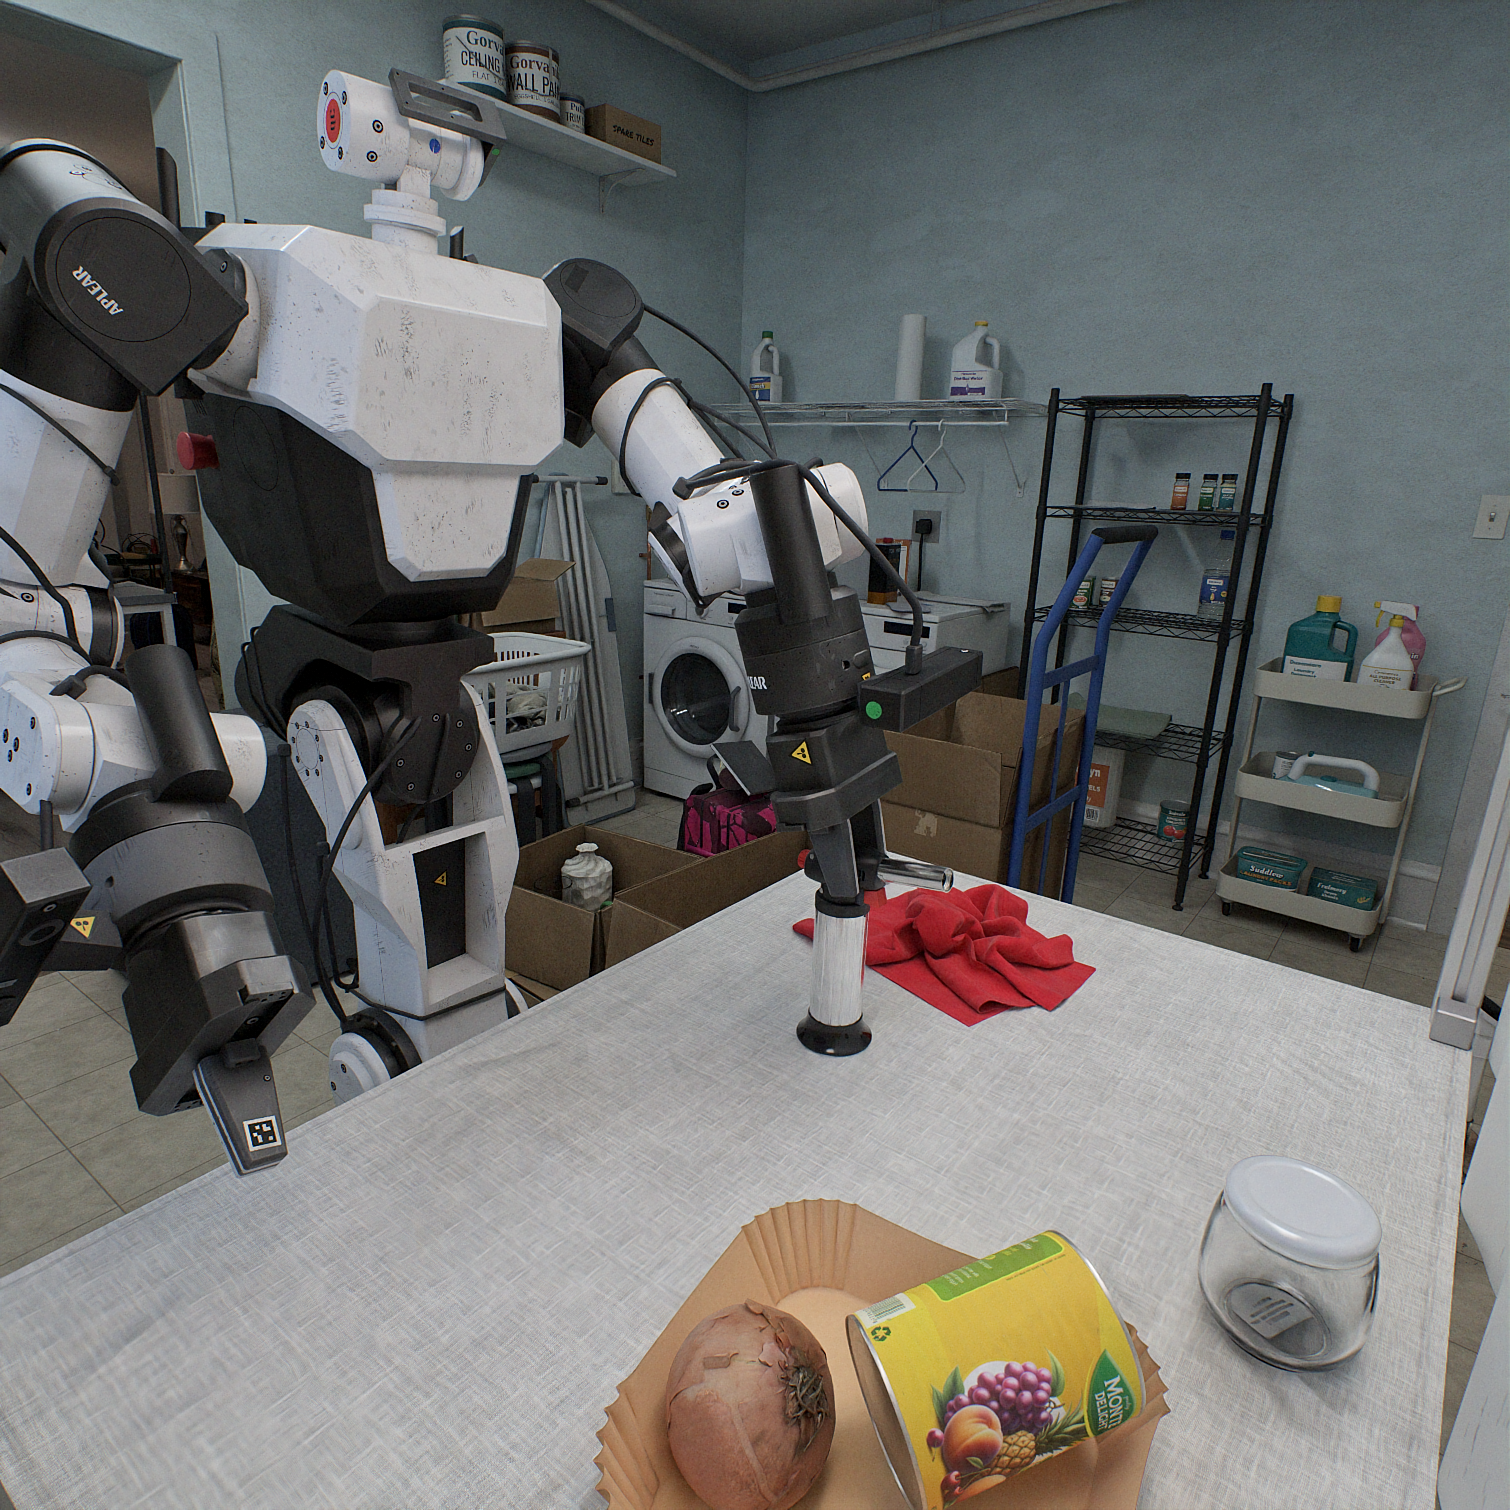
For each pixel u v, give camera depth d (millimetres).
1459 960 771
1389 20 2525
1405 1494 417
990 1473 377
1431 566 2709
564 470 3340
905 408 3480
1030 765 1751
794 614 603
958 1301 404
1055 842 2080
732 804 2515
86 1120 1852
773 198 3718
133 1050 2075
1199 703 3155
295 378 702
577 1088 670
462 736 936
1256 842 3116
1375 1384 468
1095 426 3175
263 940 509
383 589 803
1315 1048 752
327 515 766
